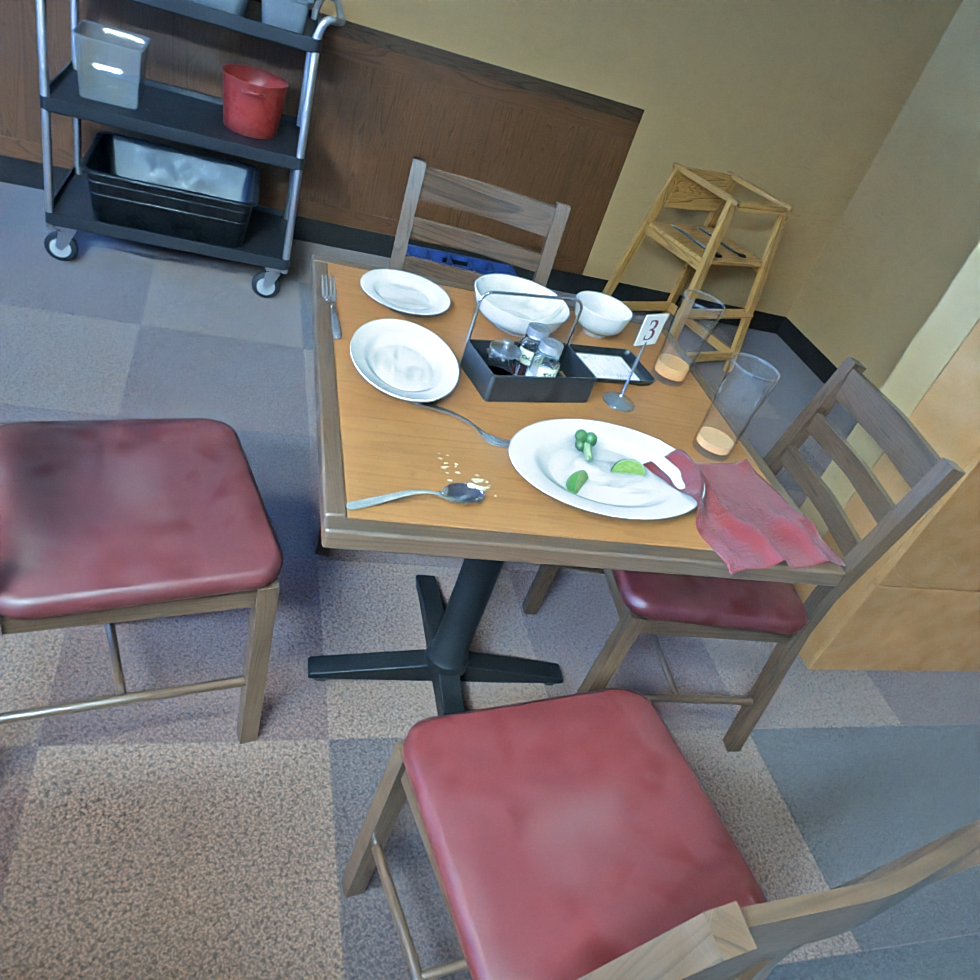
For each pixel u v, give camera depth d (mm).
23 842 1250
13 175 2925
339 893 1332
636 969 649
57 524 1169
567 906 950
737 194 3629
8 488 1195
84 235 2805
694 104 3319
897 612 2056
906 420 1484
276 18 2334
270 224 2982
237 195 2947
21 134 2851
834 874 1657
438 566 2025
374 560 1973
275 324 2721
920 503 1389
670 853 1048
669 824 1082
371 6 2836
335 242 3354
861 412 1588
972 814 1909
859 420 1592
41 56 2234
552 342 1248
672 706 1890
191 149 3006
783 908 612
